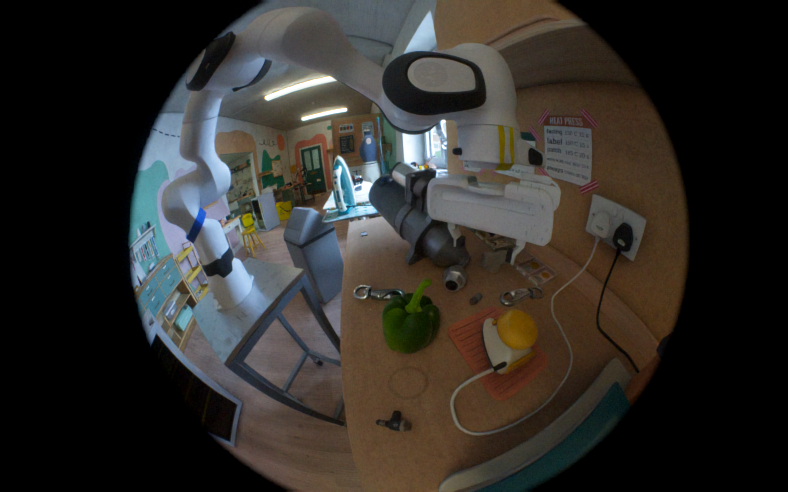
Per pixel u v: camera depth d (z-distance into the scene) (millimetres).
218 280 271
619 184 160
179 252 912
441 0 275
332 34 106
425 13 464
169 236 700
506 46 142
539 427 85
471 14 247
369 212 878
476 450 87
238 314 284
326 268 1448
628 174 128
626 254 149
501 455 63
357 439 112
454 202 265
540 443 52
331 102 3643
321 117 4863
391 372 217
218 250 273
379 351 252
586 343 171
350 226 743
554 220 376
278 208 3884
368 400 172
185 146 100
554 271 352
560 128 267
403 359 238
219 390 288
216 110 133
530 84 270
